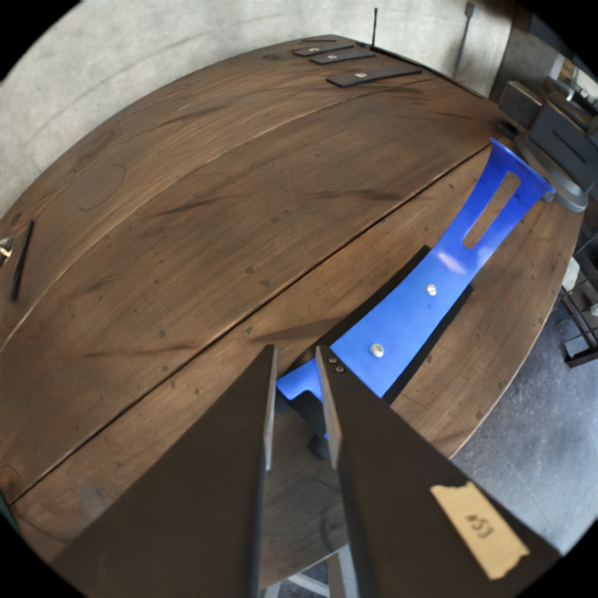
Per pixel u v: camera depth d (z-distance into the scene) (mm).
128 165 272
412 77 341
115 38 231
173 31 293
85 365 179
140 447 155
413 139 262
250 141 266
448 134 269
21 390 167
